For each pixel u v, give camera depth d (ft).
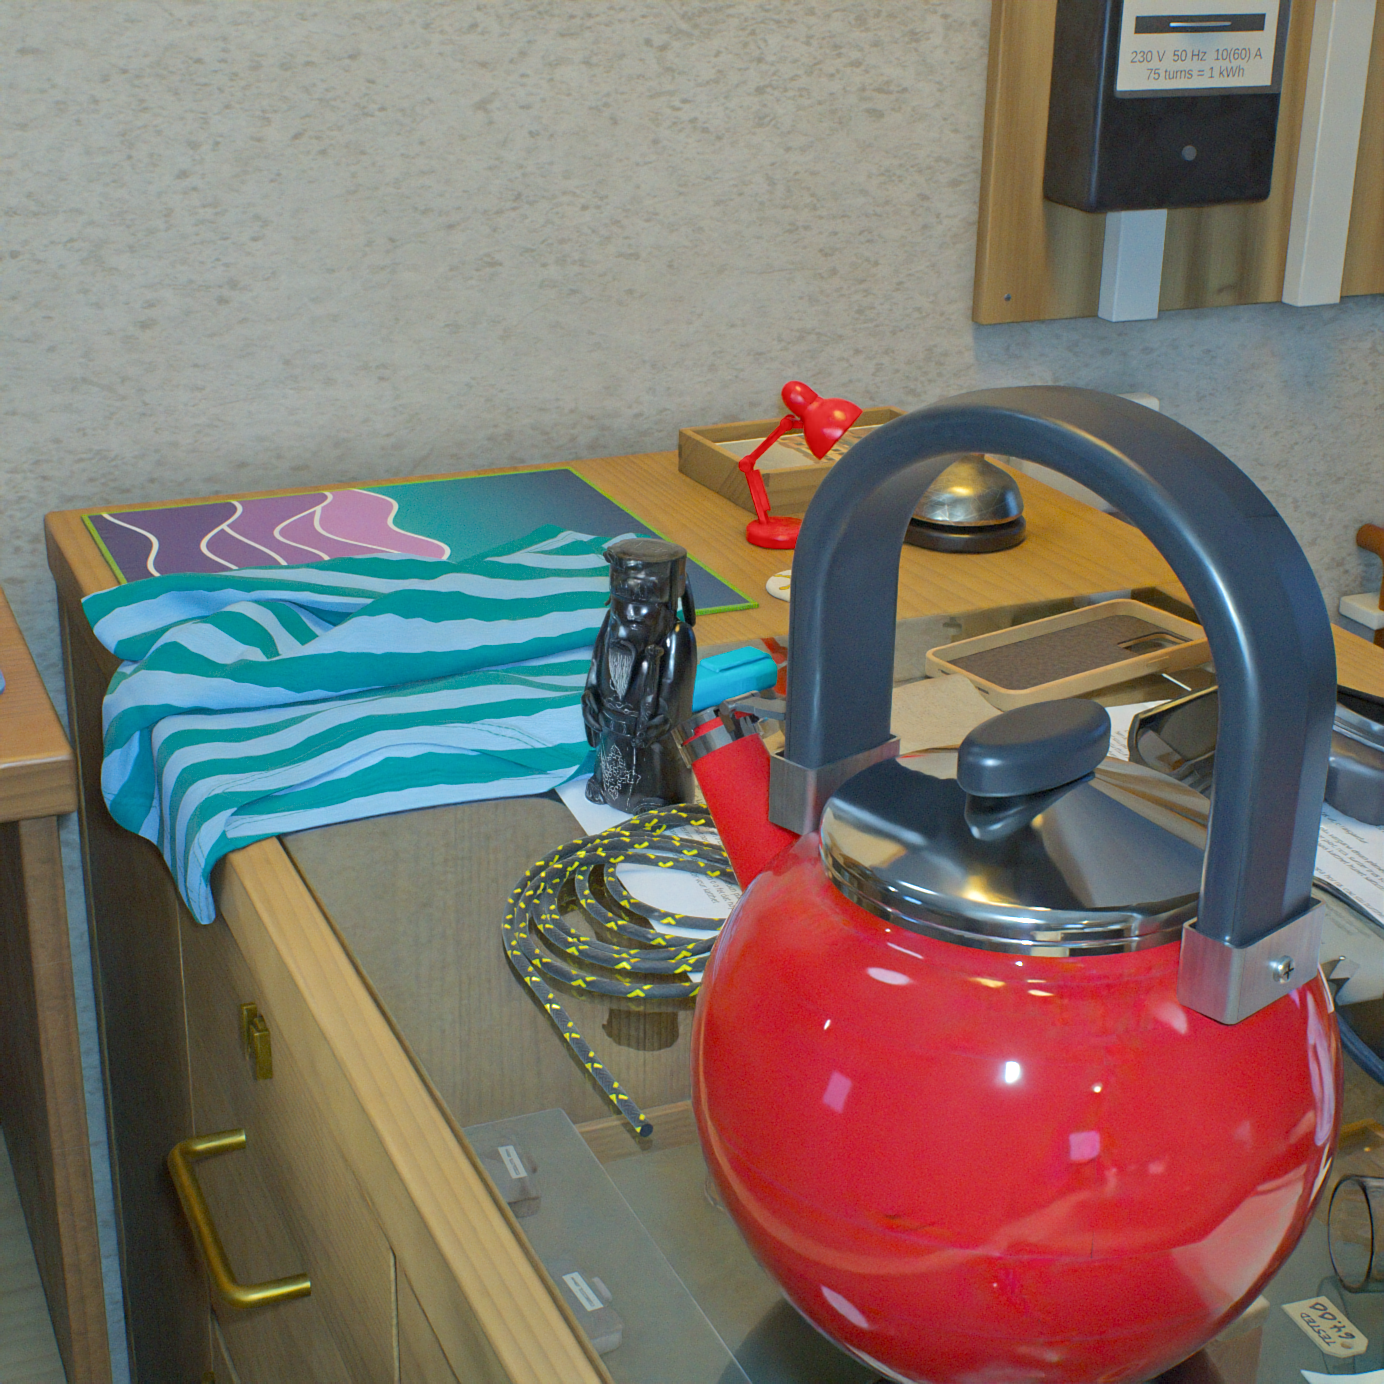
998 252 5.327
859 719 2.128
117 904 4.482
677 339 5.135
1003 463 5.089
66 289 4.550
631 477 4.923
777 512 4.665
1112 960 1.842
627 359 5.102
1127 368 5.664
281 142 4.620
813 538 2.021
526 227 4.896
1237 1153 1.826
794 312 5.231
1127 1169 1.791
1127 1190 1.794
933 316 5.385
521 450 5.075
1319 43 5.445
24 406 4.597
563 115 4.842
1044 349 5.544
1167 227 5.494
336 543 4.412
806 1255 1.906
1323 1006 1.951
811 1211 1.876
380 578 4.019
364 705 3.488
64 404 4.628
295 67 4.579
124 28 4.420
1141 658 3.778
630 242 5.006
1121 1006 1.817
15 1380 4.258
